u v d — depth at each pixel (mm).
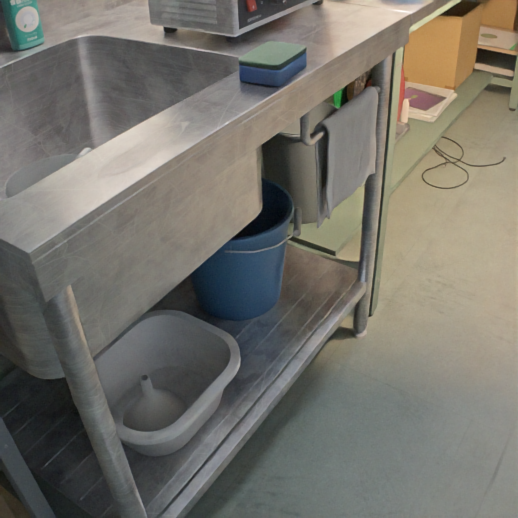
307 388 1456
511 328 1588
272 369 1241
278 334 1324
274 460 1293
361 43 939
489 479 1222
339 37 959
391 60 1129
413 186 2203
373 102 1123
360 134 1116
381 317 1647
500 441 1298
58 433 1120
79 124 1119
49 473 1047
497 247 1885
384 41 1016
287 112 808
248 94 766
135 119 1106
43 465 1060
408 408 1392
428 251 1881
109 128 1160
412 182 2227
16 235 526
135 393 1194
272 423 1375
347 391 1443
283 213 1349
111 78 1083
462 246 1896
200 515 1189
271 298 1365
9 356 743
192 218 845
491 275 1773
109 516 977
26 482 868
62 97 1061
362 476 1250
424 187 2196
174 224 814
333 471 1264
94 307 726
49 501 1216
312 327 1337
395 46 1067
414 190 2180
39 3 1043
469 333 1581
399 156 2061
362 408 1399
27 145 1030
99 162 631
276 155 1616
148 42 982
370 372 1489
